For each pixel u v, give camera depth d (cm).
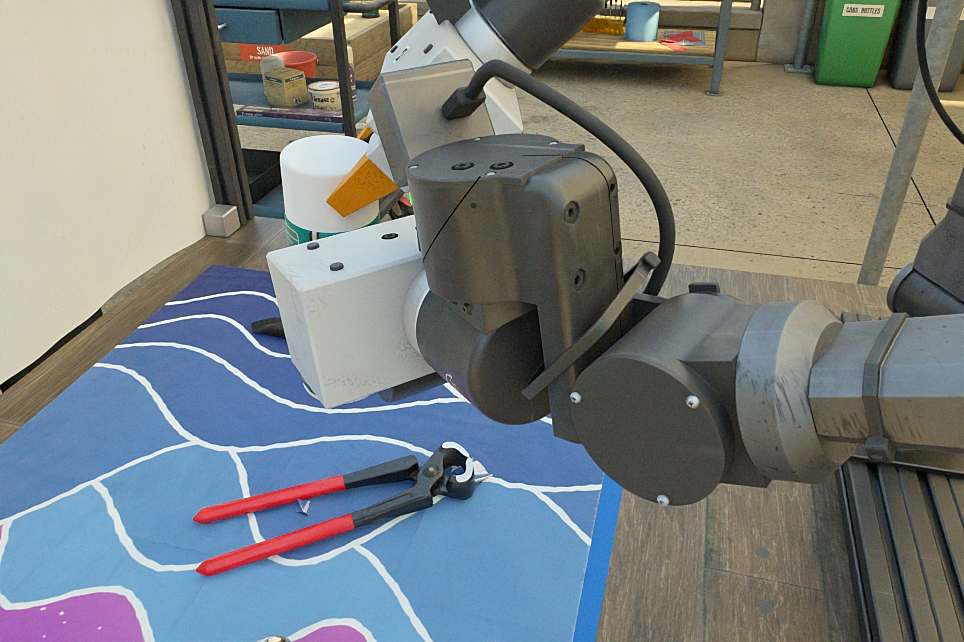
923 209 298.7
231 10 222.6
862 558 59.5
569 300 25.8
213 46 106.8
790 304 22.9
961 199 59.7
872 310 95.9
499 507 68.8
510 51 42.1
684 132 378.1
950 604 55.0
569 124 391.0
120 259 102.4
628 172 335.3
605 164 26.1
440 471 70.0
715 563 63.3
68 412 81.1
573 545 65.1
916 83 200.7
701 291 27.2
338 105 253.8
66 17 88.1
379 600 60.7
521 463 73.6
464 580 62.2
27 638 58.3
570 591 61.1
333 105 252.2
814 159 345.0
